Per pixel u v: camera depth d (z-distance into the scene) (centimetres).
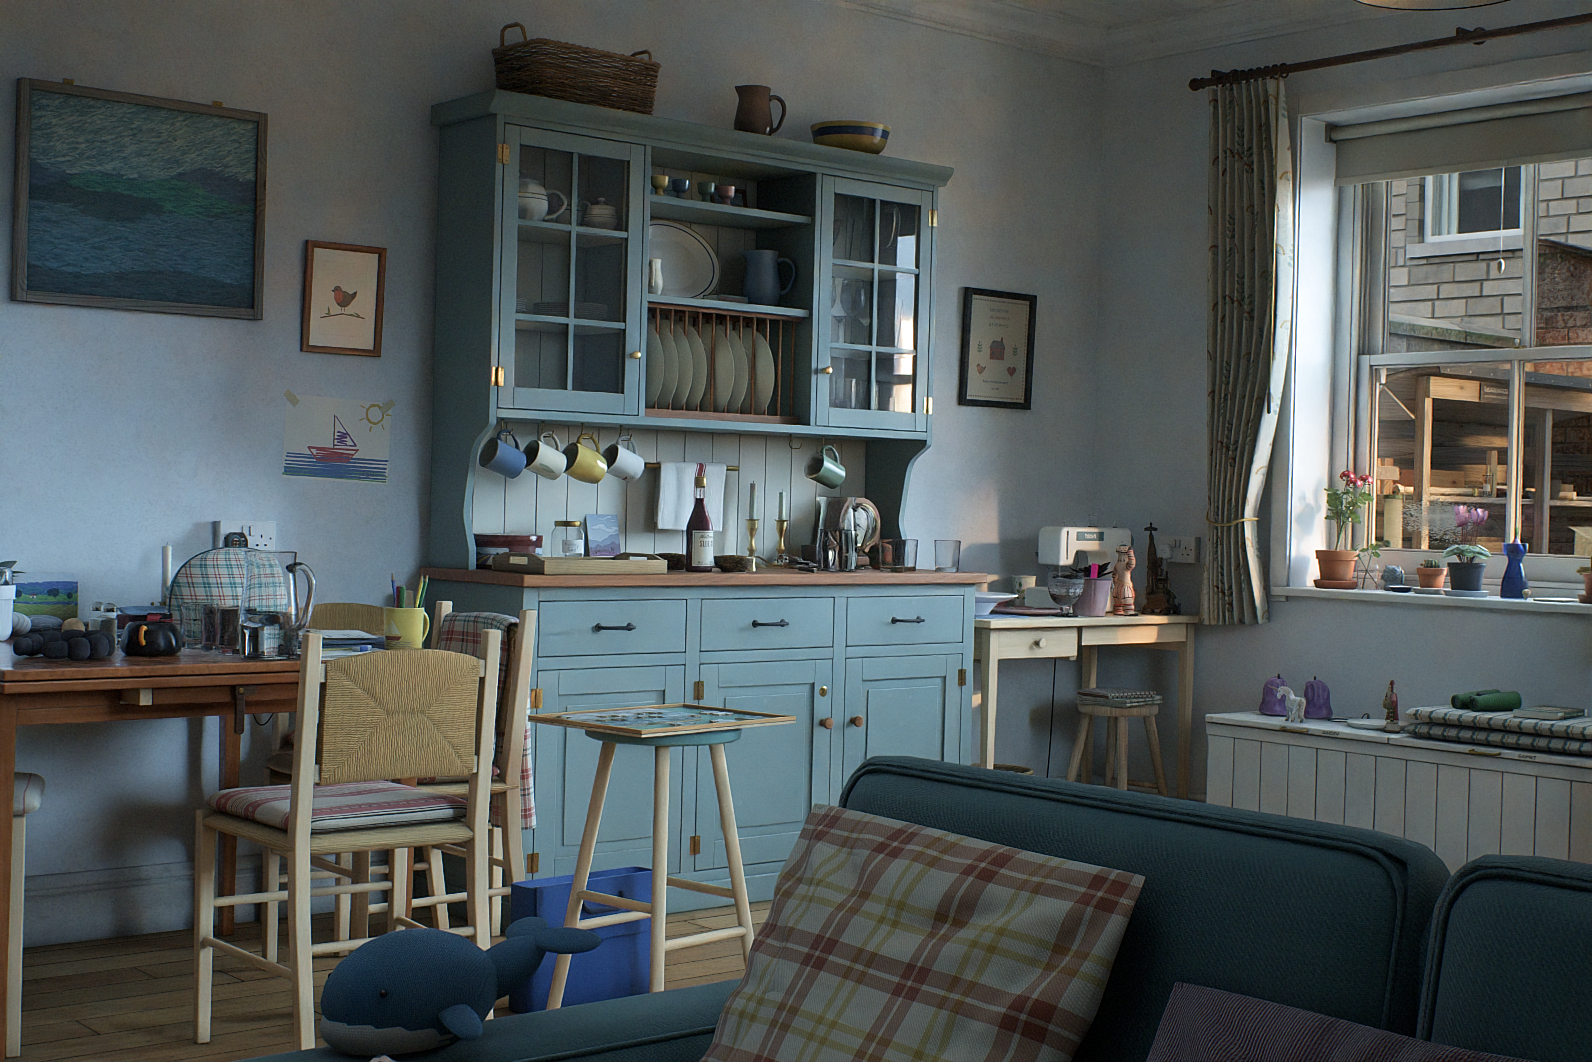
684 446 595.3
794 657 563.3
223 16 505.1
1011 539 688.3
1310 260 654.1
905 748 591.4
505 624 463.5
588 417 540.8
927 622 595.5
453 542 533.4
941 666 599.5
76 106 479.5
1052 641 630.5
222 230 503.5
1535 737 549.5
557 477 542.3
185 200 497.2
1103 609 646.8
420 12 540.3
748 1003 179.8
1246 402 649.4
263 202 509.2
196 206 499.1
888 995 169.4
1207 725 629.8
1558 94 603.5
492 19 554.5
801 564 598.4
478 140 527.1
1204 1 660.0
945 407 667.2
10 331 473.4
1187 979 161.6
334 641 428.5
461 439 531.2
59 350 480.9
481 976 179.6
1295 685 648.8
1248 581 653.7
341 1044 172.9
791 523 621.5
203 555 455.4
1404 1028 150.2
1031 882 168.4
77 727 485.7
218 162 502.4
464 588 527.5
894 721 588.4
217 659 402.3
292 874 370.0
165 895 498.5
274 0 513.7
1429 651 612.6
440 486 538.8
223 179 503.4
